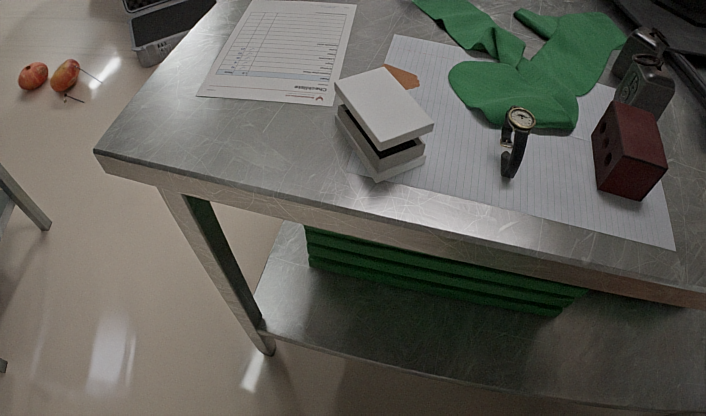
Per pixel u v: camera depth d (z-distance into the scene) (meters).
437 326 0.862
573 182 0.349
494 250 0.318
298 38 0.473
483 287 0.819
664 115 0.413
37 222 1.238
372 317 0.876
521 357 0.814
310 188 0.343
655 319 0.845
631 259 0.302
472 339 0.843
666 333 0.821
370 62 0.446
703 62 0.499
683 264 0.296
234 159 0.362
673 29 0.499
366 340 0.845
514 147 0.322
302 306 0.890
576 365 0.796
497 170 0.356
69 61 1.685
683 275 0.290
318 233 0.814
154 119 0.394
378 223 0.331
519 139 0.321
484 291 0.835
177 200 0.465
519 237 0.316
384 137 0.308
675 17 0.527
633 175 0.315
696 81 0.434
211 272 0.632
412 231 0.327
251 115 0.395
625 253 0.305
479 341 0.840
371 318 0.875
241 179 0.348
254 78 0.428
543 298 0.801
